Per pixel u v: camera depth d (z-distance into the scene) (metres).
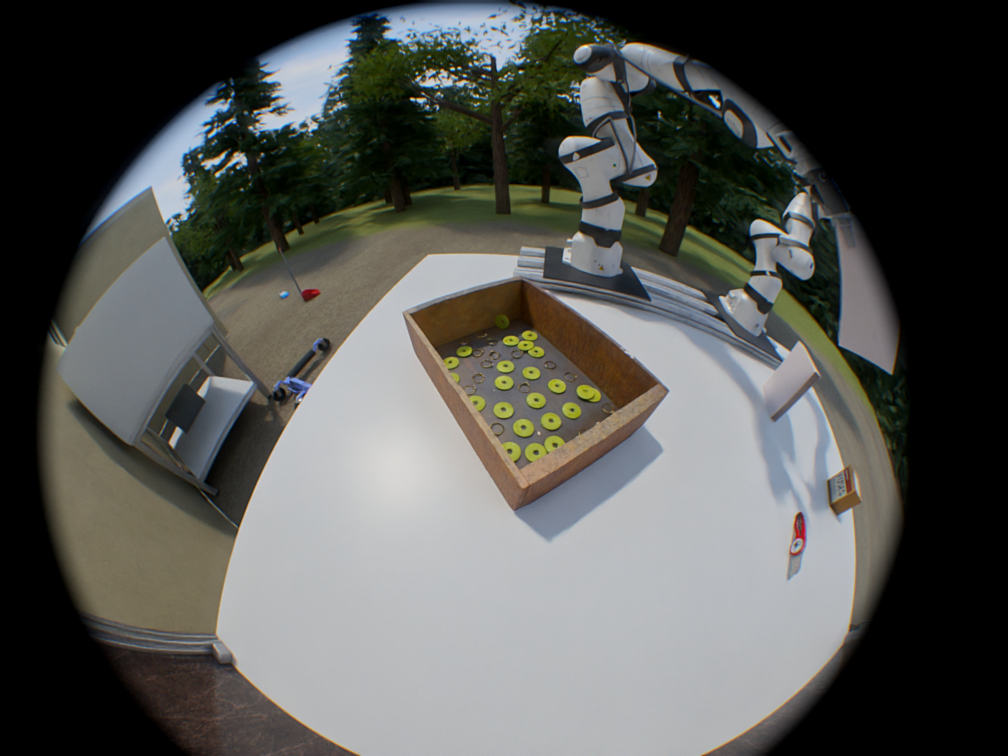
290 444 0.374
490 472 0.313
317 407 0.413
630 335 0.471
